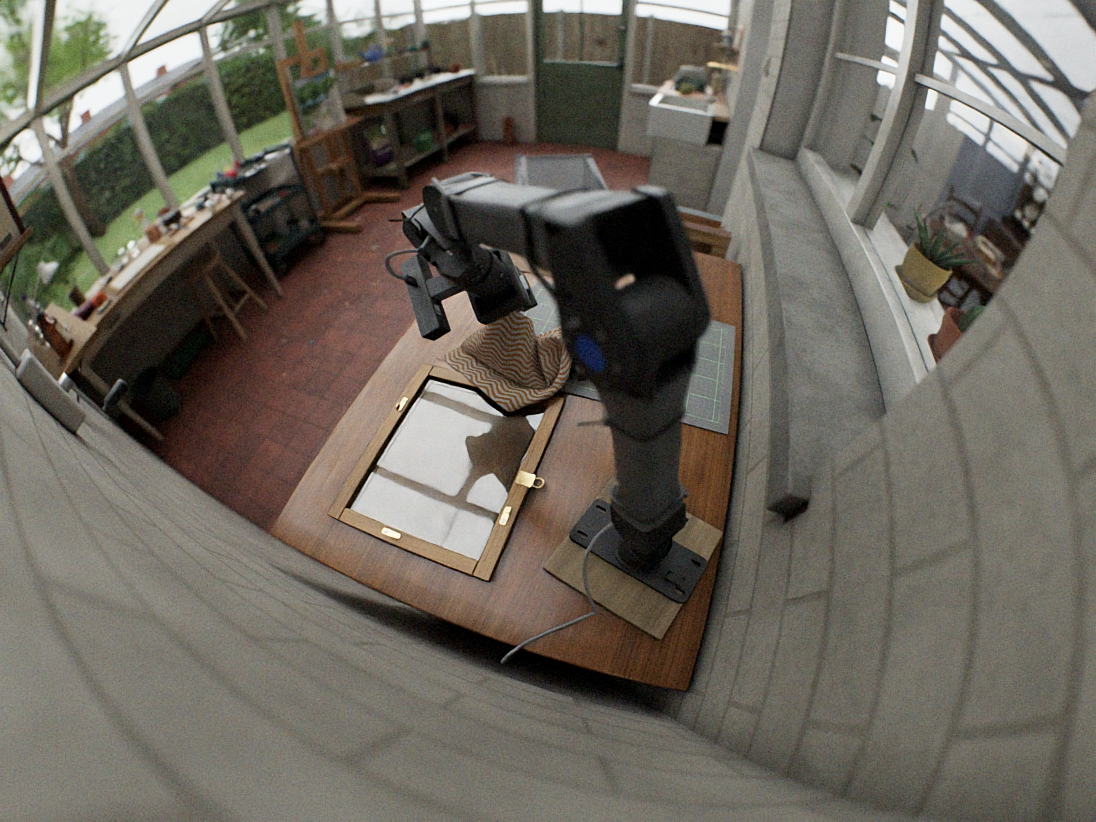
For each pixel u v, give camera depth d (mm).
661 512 376
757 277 781
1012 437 118
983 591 108
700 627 472
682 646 459
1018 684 50
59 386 282
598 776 161
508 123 3452
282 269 2314
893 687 139
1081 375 64
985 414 143
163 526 301
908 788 70
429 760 127
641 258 250
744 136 1892
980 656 87
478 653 629
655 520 372
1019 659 59
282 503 1448
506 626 481
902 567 184
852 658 191
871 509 241
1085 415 61
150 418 1697
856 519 257
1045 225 75
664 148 2237
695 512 569
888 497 225
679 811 118
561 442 641
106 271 1333
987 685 71
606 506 555
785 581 334
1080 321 62
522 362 663
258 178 2151
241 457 1567
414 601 497
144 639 88
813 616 263
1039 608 62
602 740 250
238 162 1782
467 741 169
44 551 68
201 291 2098
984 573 112
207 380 1845
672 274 260
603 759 197
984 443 141
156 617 115
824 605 255
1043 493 86
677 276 257
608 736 268
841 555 260
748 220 986
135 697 52
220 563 324
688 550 514
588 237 197
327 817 55
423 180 3178
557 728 258
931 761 71
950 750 64
